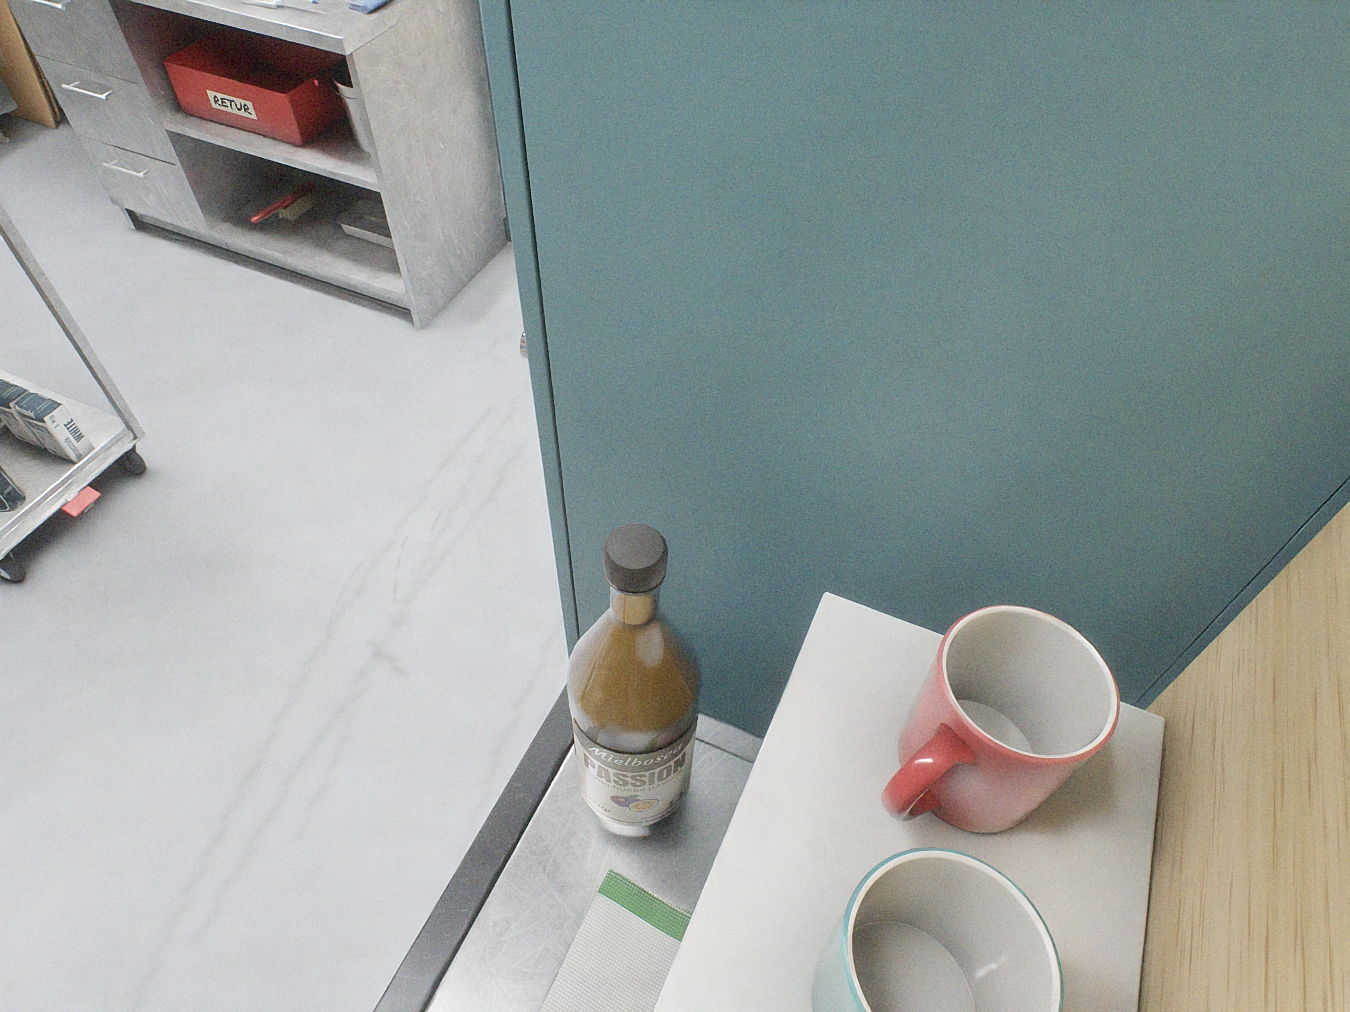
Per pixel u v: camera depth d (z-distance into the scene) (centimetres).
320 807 178.0
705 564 66.0
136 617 205.2
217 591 210.3
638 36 38.7
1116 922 41.8
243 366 260.8
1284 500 41.7
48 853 170.9
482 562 217.7
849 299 43.9
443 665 199.2
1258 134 31.6
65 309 194.4
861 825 44.4
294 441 242.0
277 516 225.2
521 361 265.3
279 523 223.8
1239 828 36.7
